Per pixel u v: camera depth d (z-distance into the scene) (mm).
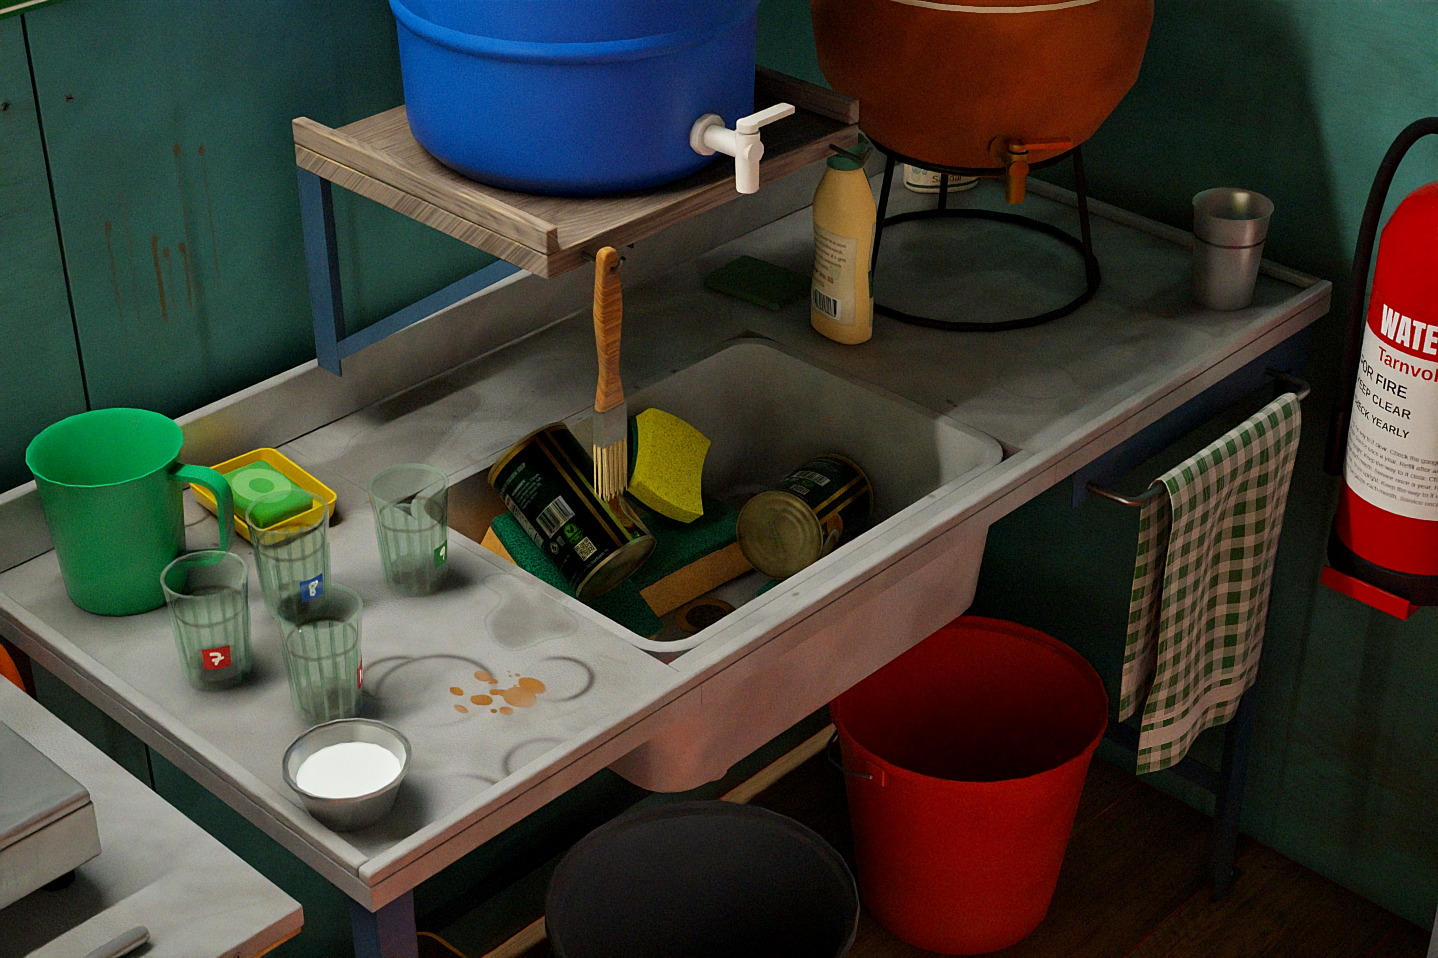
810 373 2037
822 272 2049
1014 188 1952
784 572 1944
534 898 2479
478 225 1675
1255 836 2600
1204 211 2123
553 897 2144
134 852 1444
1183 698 2093
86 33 1683
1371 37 2108
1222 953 2447
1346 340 2114
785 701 1798
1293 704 2484
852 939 2086
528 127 1673
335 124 1886
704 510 2008
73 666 1641
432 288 2034
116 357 1809
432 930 2299
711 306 2130
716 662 1632
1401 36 2086
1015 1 1905
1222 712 2171
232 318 1881
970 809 2302
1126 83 2006
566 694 1617
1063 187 2434
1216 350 2027
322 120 1874
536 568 1858
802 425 2065
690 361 2039
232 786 1531
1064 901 2518
